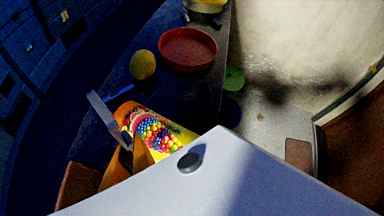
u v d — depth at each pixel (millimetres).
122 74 315
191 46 376
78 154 224
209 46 383
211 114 290
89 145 235
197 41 388
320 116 1258
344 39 641
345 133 995
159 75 323
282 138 1248
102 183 73
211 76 335
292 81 1176
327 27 654
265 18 809
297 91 1254
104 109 109
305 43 835
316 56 875
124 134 127
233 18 886
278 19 780
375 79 573
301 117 1384
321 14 609
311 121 1374
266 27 861
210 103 301
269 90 1369
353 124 910
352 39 598
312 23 692
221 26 434
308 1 589
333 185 923
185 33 396
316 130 1320
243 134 1238
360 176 628
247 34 957
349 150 879
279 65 1087
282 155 1167
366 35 492
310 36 774
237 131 1247
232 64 1236
